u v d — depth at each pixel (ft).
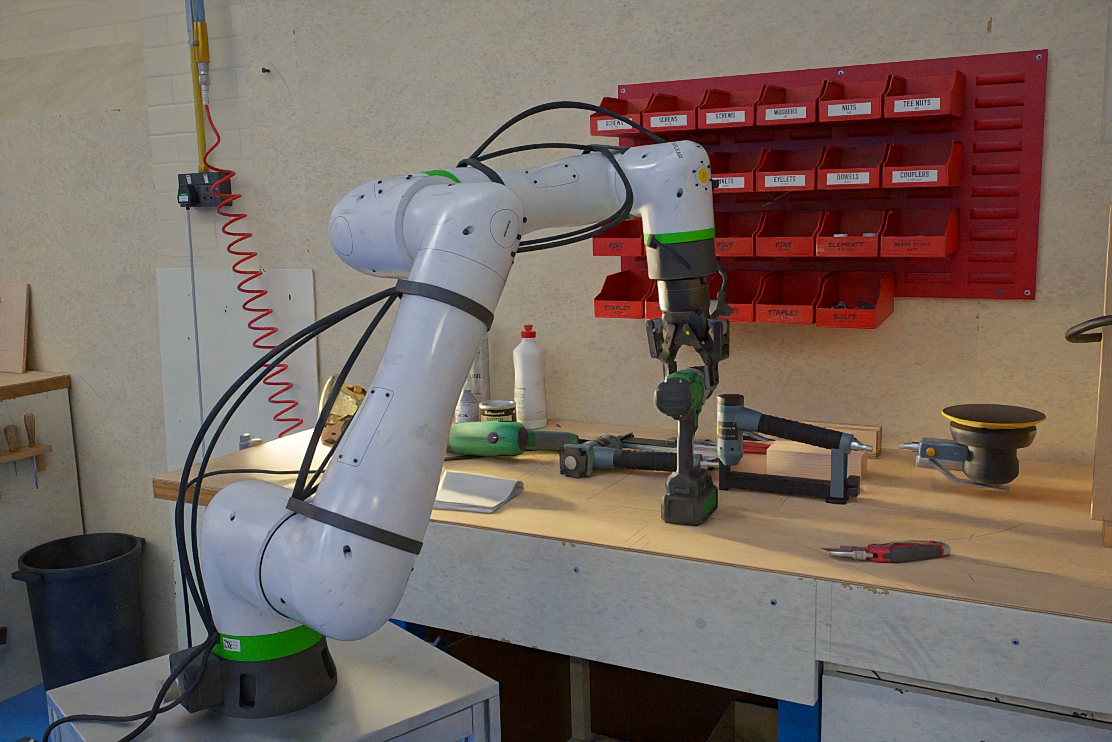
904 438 6.319
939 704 4.176
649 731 7.391
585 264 7.164
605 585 4.748
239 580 3.634
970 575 4.214
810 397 6.557
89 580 8.981
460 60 7.377
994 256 5.847
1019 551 4.479
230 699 3.815
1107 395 4.761
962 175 5.879
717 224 6.363
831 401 6.497
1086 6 5.503
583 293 7.208
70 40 10.667
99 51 10.359
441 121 7.535
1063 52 5.588
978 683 4.014
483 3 7.216
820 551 4.545
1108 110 5.527
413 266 3.677
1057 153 5.679
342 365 8.352
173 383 9.242
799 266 6.406
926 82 5.861
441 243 3.612
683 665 4.621
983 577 4.189
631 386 7.146
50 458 9.850
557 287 7.298
